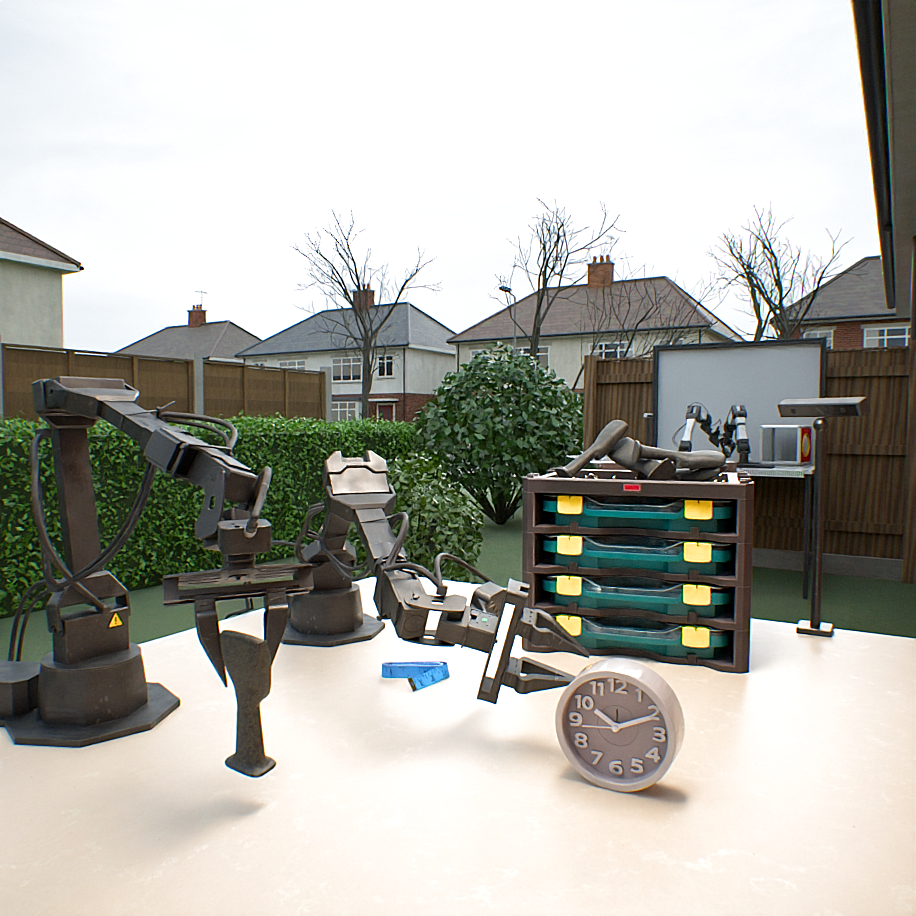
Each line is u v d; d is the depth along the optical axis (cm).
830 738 91.7
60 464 97.3
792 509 597.0
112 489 512.1
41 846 67.6
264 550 69.8
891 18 257.3
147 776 81.6
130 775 81.8
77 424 99.1
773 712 100.2
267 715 99.2
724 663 117.7
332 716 99.0
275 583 77.6
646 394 654.4
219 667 73.7
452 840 69.4
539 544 129.8
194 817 73.1
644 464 126.4
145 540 531.3
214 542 78.9
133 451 525.5
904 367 548.6
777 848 67.8
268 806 75.4
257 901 60.2
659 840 69.3
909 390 539.9
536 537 127.5
